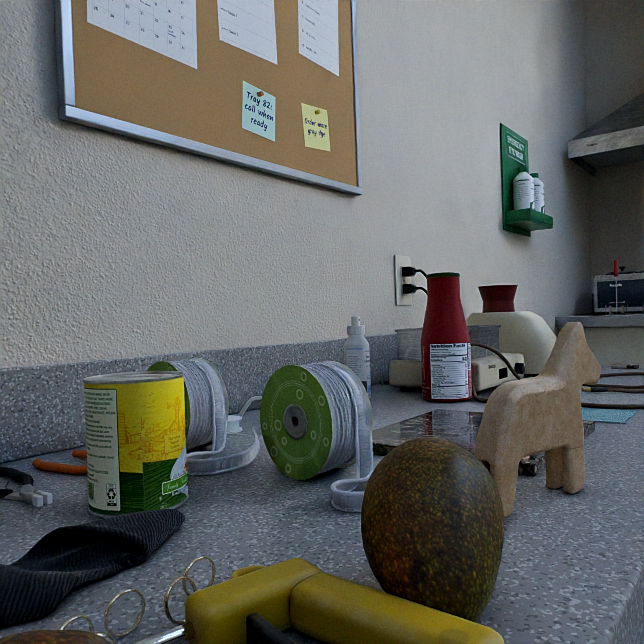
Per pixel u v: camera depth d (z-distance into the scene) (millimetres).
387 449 579
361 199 1187
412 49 1375
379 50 1255
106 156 727
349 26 1142
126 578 322
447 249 1505
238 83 896
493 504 269
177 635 237
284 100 981
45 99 666
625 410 785
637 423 698
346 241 1142
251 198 932
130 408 419
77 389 671
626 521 382
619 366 1311
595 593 287
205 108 841
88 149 708
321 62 1065
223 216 883
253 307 931
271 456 534
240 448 637
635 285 2300
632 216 2628
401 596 252
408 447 292
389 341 1230
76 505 456
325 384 491
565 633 253
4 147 629
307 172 1027
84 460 606
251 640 238
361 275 1182
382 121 1259
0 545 378
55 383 651
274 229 974
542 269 2147
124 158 747
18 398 618
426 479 269
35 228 654
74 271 690
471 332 1030
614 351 2163
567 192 2443
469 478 270
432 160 1447
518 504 422
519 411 404
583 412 781
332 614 242
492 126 1775
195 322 835
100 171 720
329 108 1083
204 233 852
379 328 1233
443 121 1501
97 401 423
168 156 803
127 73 739
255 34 927
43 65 665
